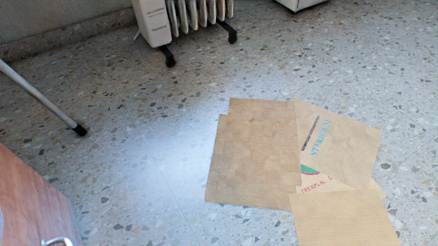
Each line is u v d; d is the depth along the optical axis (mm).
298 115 879
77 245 591
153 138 827
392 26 1230
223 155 782
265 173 742
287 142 807
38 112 903
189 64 1059
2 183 417
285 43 1146
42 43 1096
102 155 789
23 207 443
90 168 761
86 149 803
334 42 1149
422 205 679
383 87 965
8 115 895
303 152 786
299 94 945
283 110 893
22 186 476
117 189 718
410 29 1213
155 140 822
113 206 688
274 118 870
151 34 944
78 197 704
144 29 956
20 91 971
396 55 1087
